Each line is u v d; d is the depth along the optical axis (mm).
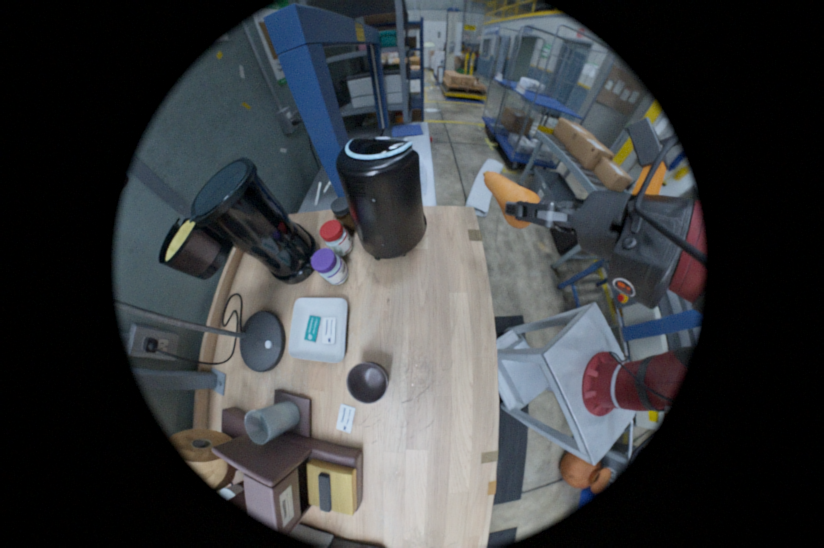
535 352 438
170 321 156
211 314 342
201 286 342
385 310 384
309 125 318
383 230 323
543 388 704
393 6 614
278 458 159
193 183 286
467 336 351
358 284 414
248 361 310
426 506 185
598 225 119
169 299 238
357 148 234
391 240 352
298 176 809
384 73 796
